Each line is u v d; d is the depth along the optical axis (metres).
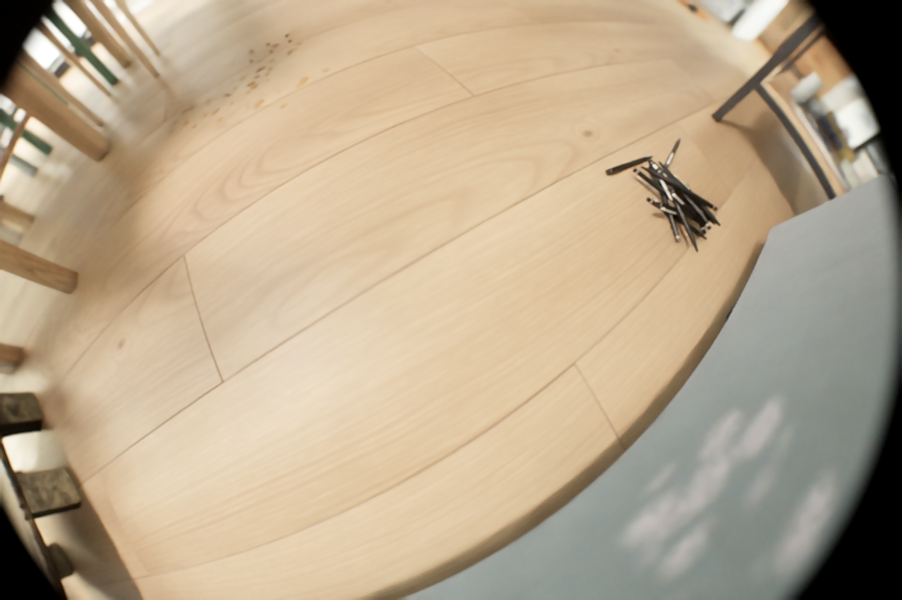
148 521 0.190
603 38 0.431
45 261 0.198
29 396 0.187
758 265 0.222
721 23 0.805
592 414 0.248
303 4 0.441
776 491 0.056
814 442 0.052
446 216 0.295
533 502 0.226
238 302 0.266
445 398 0.251
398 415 0.246
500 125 0.331
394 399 0.249
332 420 0.242
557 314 0.272
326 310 0.267
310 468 0.230
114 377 0.234
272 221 0.289
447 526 0.220
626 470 0.161
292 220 0.290
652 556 0.084
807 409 0.068
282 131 0.324
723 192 0.334
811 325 0.099
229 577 0.185
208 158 0.314
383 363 0.257
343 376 0.253
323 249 0.282
